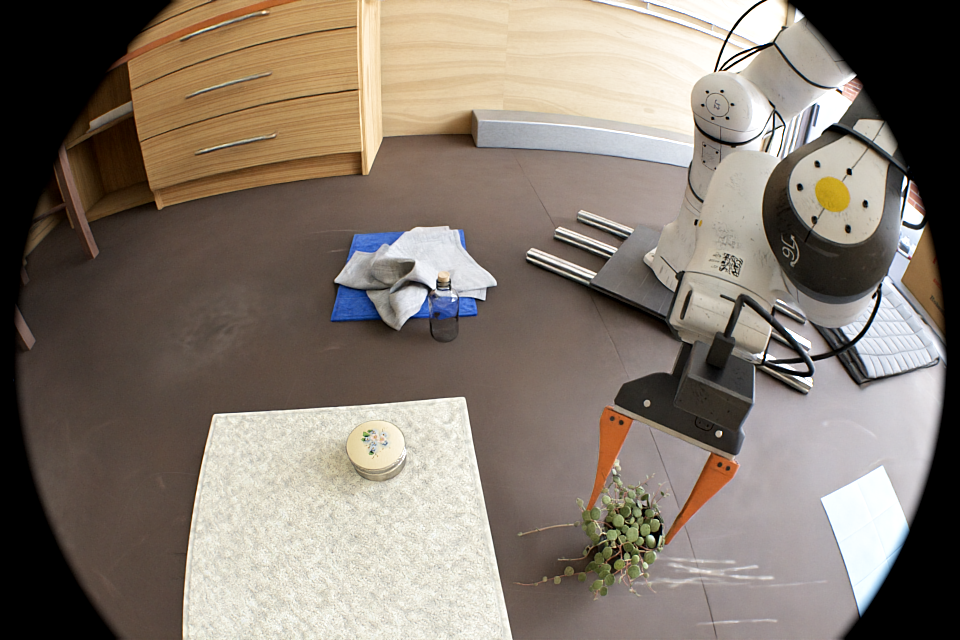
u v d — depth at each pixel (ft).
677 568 1.149
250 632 0.907
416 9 3.346
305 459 1.405
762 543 1.175
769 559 1.121
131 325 1.907
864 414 1.611
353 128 3.060
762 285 0.879
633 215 3.047
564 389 1.726
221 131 2.799
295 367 1.747
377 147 3.963
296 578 1.076
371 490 1.340
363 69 2.782
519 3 3.381
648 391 1.079
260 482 1.312
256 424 1.493
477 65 3.928
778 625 0.916
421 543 1.214
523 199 3.097
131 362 1.691
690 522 1.275
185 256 2.465
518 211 2.928
